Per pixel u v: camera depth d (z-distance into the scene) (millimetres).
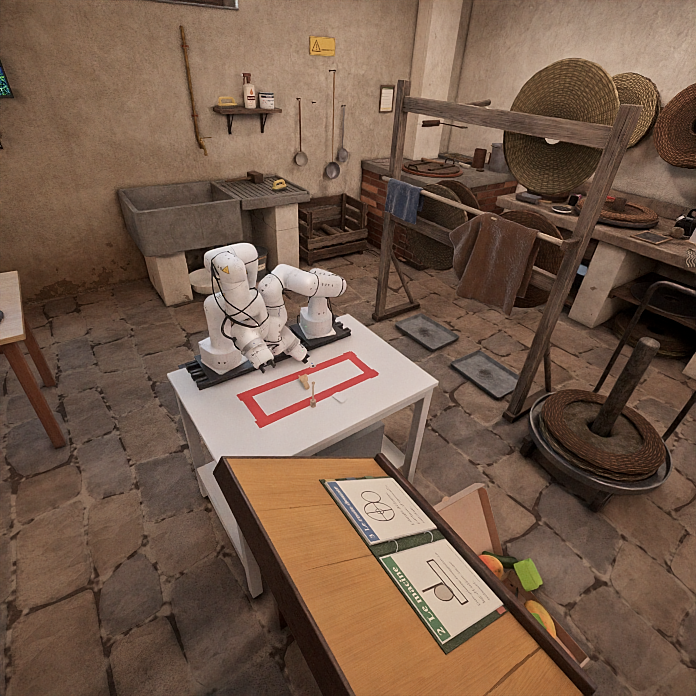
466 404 2593
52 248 3209
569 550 1839
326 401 1474
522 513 1981
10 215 2964
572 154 1896
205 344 1531
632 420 2139
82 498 1933
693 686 1452
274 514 875
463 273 2312
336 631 697
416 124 4344
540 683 836
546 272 2060
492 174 4161
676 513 2024
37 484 1978
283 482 991
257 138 3673
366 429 1799
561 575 1747
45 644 1459
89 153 3045
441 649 781
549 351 2290
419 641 771
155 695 1360
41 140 2857
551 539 1877
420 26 3950
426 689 687
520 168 2125
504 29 4034
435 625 821
